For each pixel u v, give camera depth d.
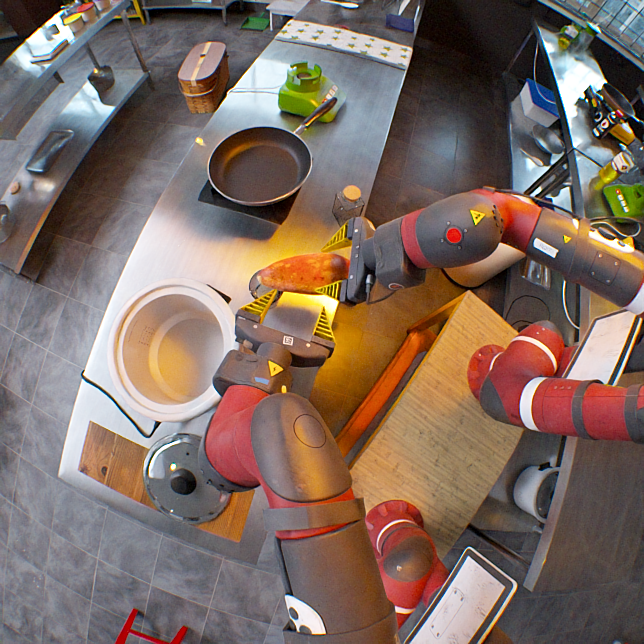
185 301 0.632
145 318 0.609
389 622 0.191
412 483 0.884
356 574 0.203
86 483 0.650
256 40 2.145
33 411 1.362
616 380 0.420
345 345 1.609
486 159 2.005
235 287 0.804
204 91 1.704
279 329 0.790
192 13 2.246
